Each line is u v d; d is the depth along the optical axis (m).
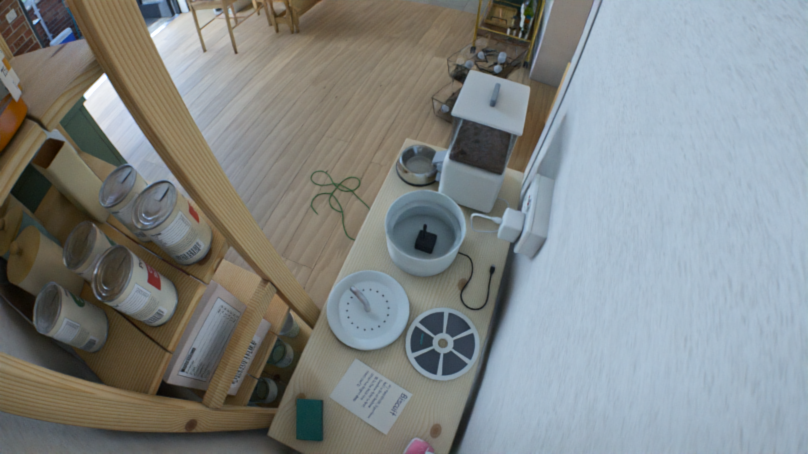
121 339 0.368
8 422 0.111
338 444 0.615
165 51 2.243
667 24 0.235
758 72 0.109
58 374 0.188
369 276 0.796
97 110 1.894
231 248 1.328
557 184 0.609
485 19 1.981
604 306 0.277
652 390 0.162
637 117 0.299
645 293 0.214
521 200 1.021
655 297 0.198
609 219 0.325
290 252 1.327
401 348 0.723
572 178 0.514
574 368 0.291
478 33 1.925
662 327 0.178
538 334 0.445
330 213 1.420
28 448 0.111
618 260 0.278
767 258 0.098
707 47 0.166
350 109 1.745
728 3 0.129
